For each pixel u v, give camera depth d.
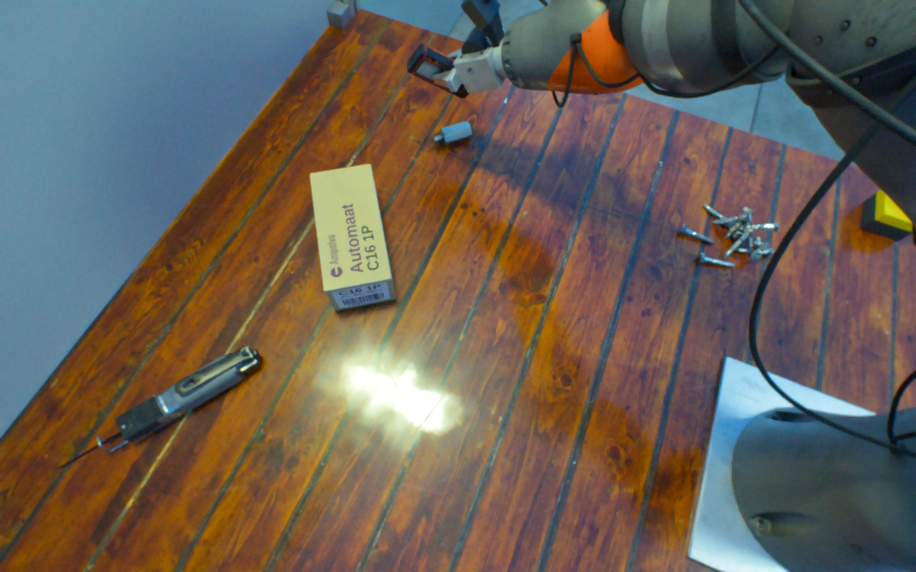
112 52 0.647
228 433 0.715
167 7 0.698
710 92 0.421
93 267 0.743
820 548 0.593
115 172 0.718
